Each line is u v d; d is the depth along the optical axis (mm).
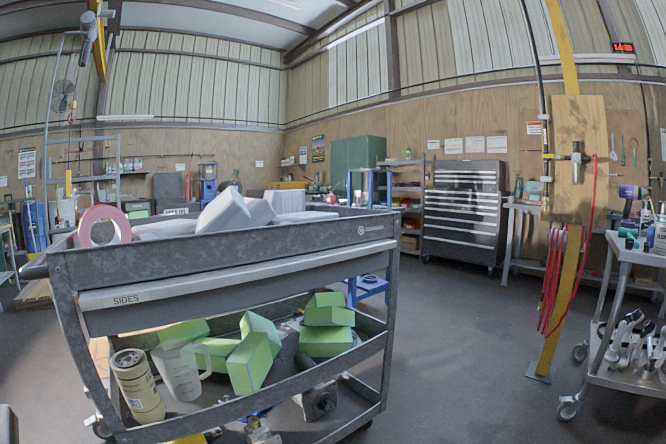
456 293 2572
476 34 3122
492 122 3092
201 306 501
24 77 2540
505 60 2909
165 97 4997
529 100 2648
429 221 3501
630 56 1260
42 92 2997
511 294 2418
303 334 914
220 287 526
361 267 790
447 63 3594
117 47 3948
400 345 1732
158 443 425
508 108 2886
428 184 3983
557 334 1122
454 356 1545
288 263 595
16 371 753
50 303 1666
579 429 705
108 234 701
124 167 4411
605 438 569
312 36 5787
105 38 3684
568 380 1065
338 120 5315
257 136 6452
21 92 2595
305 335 908
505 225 2975
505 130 2976
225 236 522
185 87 5250
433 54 3738
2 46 1744
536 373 1200
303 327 964
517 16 2564
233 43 5761
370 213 976
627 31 1418
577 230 1039
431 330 1902
